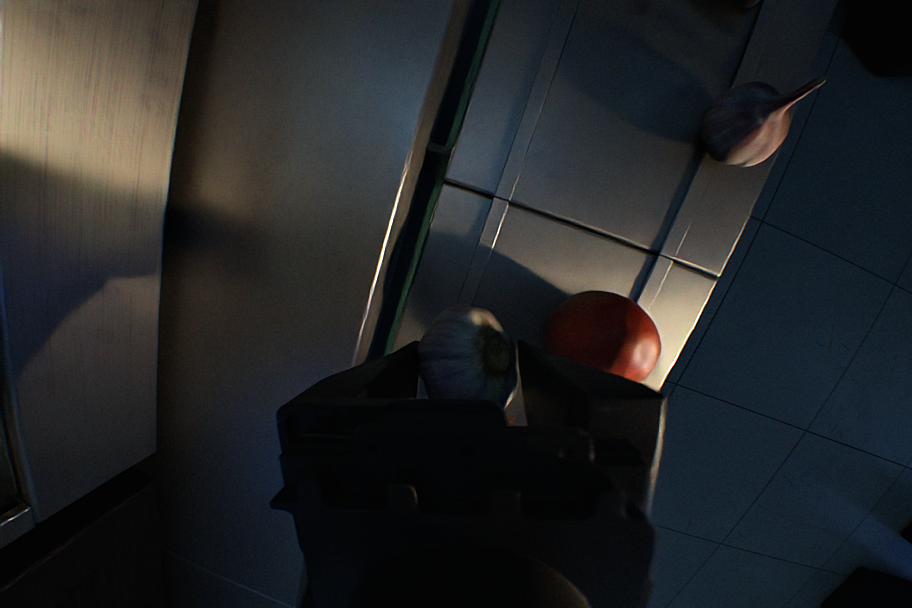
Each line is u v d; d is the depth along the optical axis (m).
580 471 0.056
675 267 0.236
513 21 0.208
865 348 0.965
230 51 0.186
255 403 0.250
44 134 0.124
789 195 0.891
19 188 0.122
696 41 0.196
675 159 0.218
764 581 1.257
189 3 0.162
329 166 0.197
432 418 0.066
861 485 1.089
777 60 0.191
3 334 0.132
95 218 0.160
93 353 0.183
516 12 0.206
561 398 0.087
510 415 0.283
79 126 0.137
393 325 0.418
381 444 0.060
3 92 0.104
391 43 0.175
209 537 0.302
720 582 1.283
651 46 0.201
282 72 0.186
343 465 0.062
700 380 1.072
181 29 0.165
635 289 0.244
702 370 1.062
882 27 0.667
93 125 0.142
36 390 0.154
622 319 0.184
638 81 0.208
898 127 0.789
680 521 1.224
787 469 1.112
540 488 0.057
